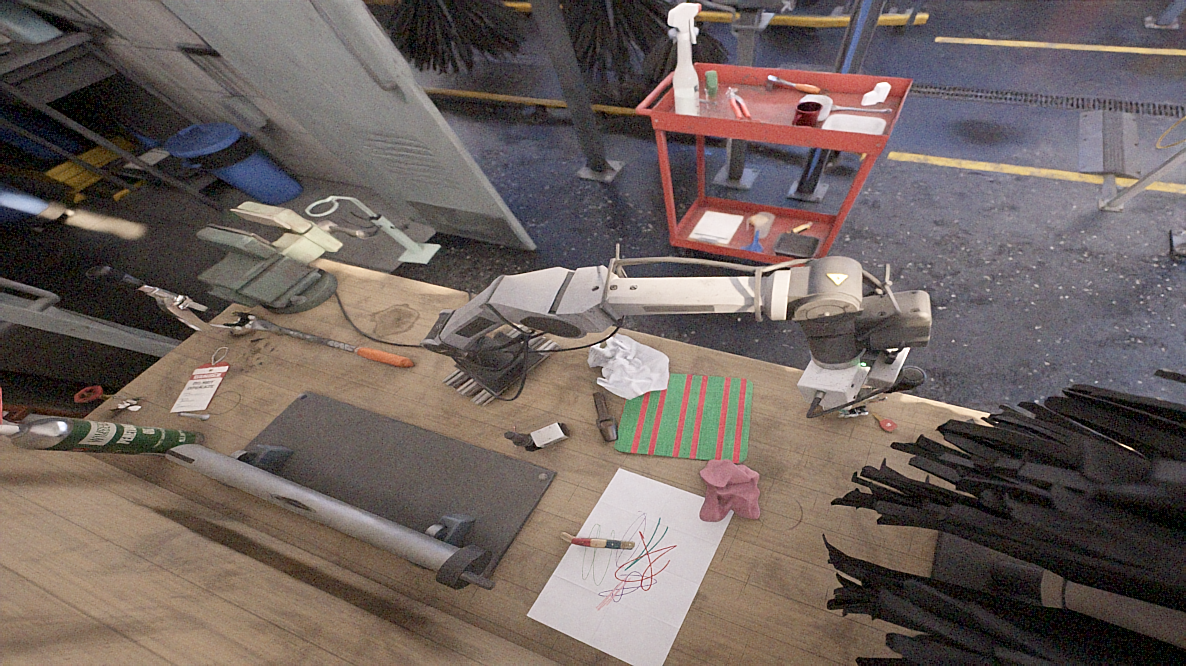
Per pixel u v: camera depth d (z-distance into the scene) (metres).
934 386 1.530
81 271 2.224
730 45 3.114
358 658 0.366
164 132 2.544
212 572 0.428
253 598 0.406
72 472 0.561
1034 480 0.206
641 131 2.574
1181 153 1.643
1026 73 2.624
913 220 1.997
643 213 2.160
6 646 0.273
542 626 0.480
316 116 1.490
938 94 2.586
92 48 1.805
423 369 0.684
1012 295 1.723
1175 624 0.249
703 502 0.540
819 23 3.031
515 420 0.623
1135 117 2.298
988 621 0.194
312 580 0.473
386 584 0.515
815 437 0.577
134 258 2.252
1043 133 2.286
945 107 2.485
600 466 0.576
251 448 0.618
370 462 0.593
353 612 0.434
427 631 0.441
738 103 1.254
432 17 2.595
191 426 0.657
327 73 1.255
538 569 0.512
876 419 0.585
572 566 0.510
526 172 2.426
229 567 0.447
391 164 1.652
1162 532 0.145
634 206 2.195
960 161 2.207
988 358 1.576
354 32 1.074
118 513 0.490
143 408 0.681
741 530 0.520
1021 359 1.564
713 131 1.162
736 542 0.513
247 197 2.487
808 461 0.560
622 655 0.459
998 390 1.505
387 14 3.953
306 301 0.758
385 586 0.514
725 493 0.510
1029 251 1.843
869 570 0.316
